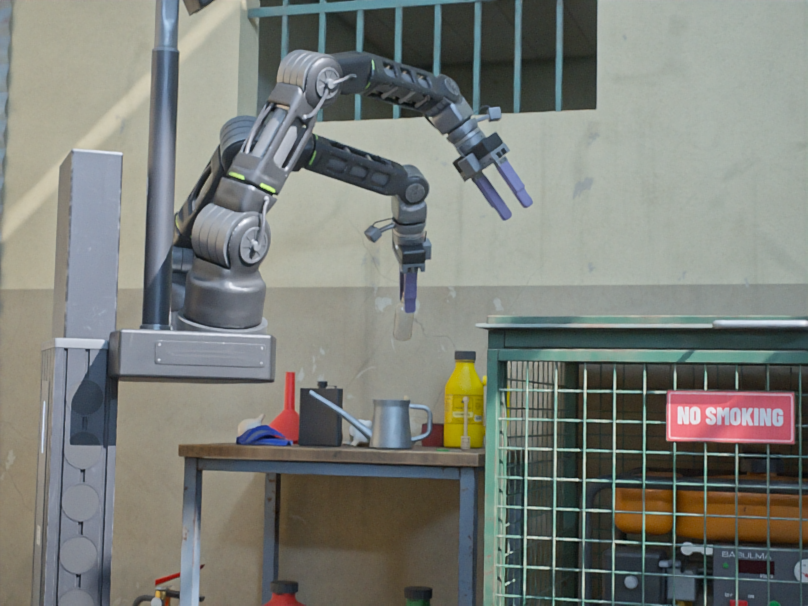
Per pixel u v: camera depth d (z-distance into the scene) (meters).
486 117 2.666
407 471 2.686
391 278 3.246
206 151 3.423
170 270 2.506
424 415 3.191
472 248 3.192
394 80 2.496
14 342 3.541
